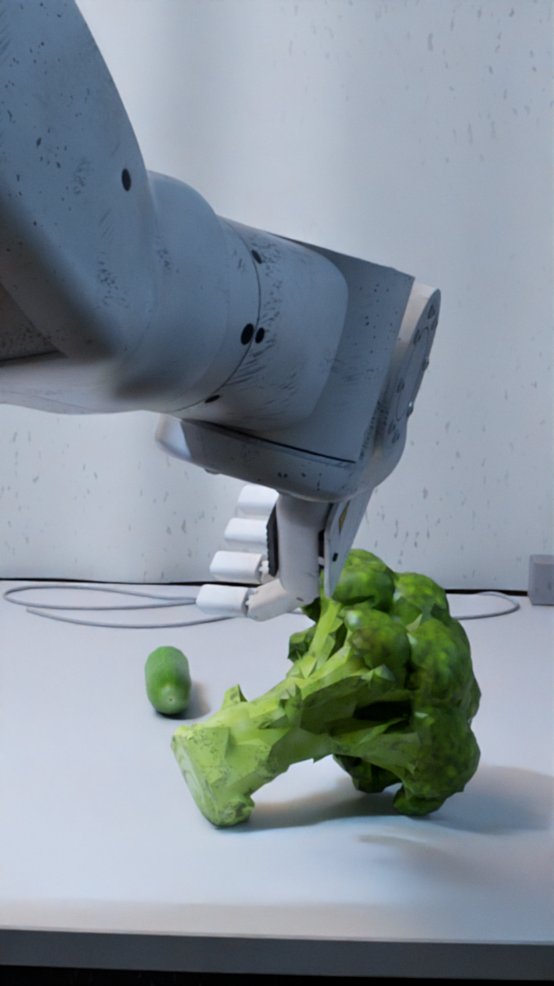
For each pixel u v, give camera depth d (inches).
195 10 75.38
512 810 55.00
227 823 52.20
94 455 78.11
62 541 78.84
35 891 47.33
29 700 62.61
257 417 35.80
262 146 76.76
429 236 77.81
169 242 31.46
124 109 29.05
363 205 77.11
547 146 77.77
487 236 78.20
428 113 76.91
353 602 52.69
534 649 71.98
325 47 75.85
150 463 78.17
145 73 75.40
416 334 39.91
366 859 50.77
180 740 52.04
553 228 78.35
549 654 71.40
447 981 46.62
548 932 46.76
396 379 39.56
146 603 75.73
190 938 45.56
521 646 72.29
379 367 37.48
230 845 51.18
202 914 46.63
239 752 51.91
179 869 49.33
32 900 46.77
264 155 76.82
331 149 76.56
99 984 46.00
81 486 78.40
